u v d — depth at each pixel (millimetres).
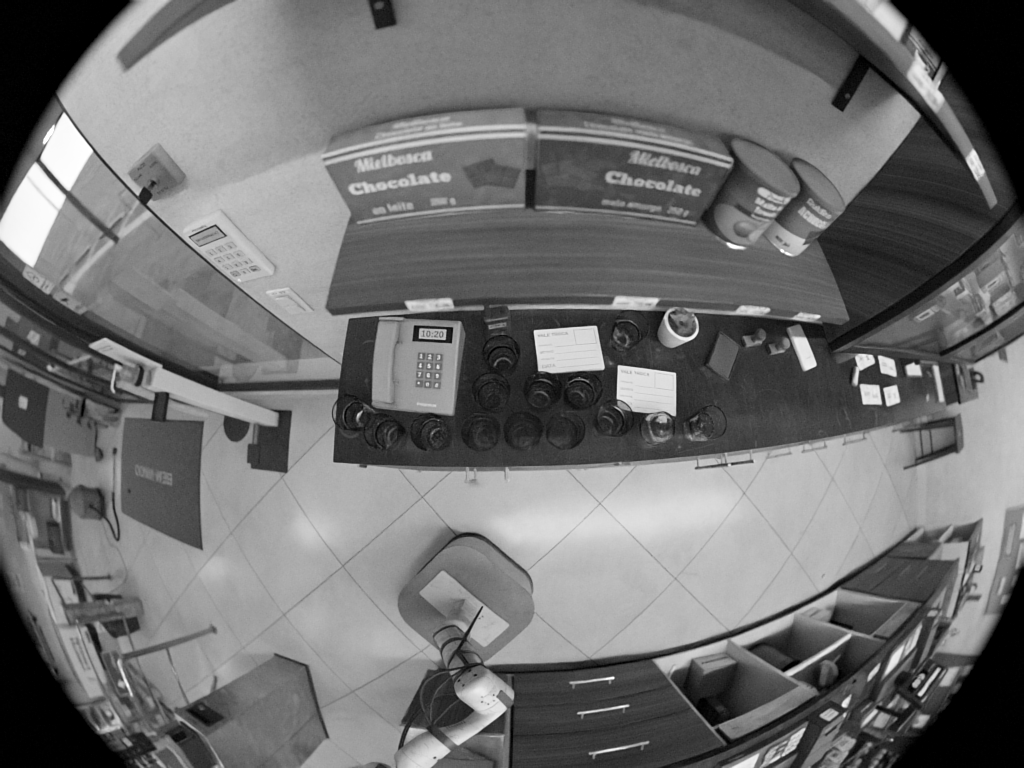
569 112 267
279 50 165
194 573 1367
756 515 1463
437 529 1504
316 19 145
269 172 337
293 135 291
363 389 757
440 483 1564
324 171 365
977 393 670
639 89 262
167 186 258
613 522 1497
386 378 687
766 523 1446
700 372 754
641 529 1482
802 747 291
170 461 1572
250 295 646
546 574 1438
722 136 301
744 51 168
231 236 416
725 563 1404
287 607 1361
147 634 1109
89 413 1253
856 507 1404
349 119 292
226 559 1418
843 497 1436
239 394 1597
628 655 1293
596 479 1556
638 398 738
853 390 728
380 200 338
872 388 727
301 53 181
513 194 349
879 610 736
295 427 1644
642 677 1029
